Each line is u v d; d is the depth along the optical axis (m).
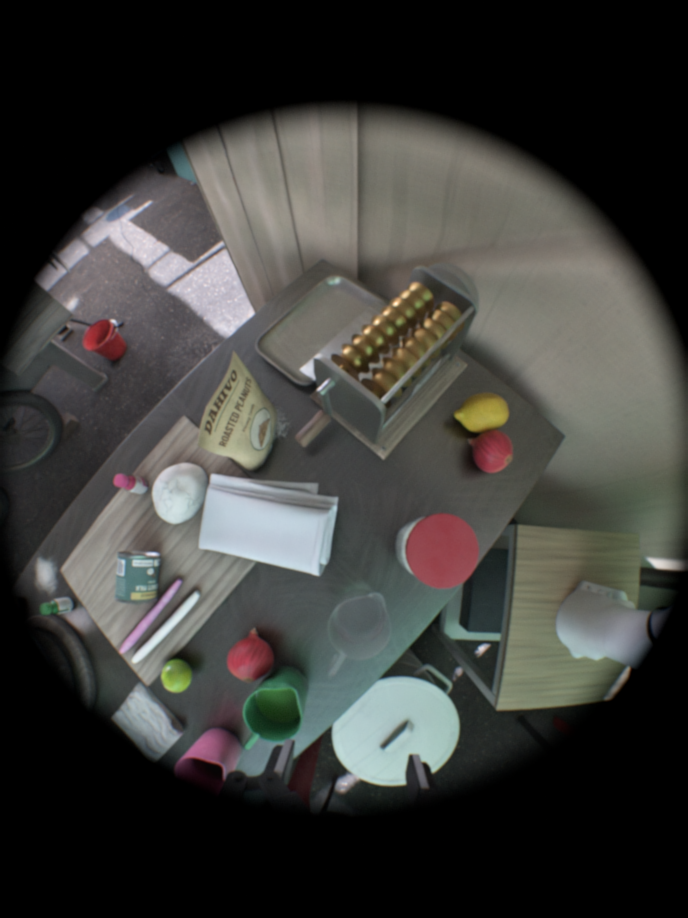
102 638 0.483
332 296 0.641
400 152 0.398
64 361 1.237
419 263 0.609
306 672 0.468
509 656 0.577
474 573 1.005
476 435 0.557
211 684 0.464
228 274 1.677
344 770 1.043
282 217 0.710
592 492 0.713
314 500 0.471
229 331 1.569
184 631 0.469
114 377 1.538
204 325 1.588
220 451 0.412
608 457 0.586
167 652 0.460
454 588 0.493
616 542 0.622
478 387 0.580
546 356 0.533
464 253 0.521
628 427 0.484
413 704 0.752
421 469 0.545
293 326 0.624
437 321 0.441
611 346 0.397
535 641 0.581
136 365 1.548
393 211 0.521
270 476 0.551
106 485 0.557
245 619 0.492
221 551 0.471
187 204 1.907
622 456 0.549
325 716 0.447
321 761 1.057
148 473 0.539
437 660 1.156
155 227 1.859
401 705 0.752
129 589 0.420
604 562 0.613
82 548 0.507
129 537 0.511
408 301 0.451
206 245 1.760
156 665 0.454
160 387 1.505
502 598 0.979
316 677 0.465
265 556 0.446
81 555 0.504
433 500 0.531
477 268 0.495
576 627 0.529
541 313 0.471
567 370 0.509
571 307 0.414
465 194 0.411
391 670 0.854
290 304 0.642
